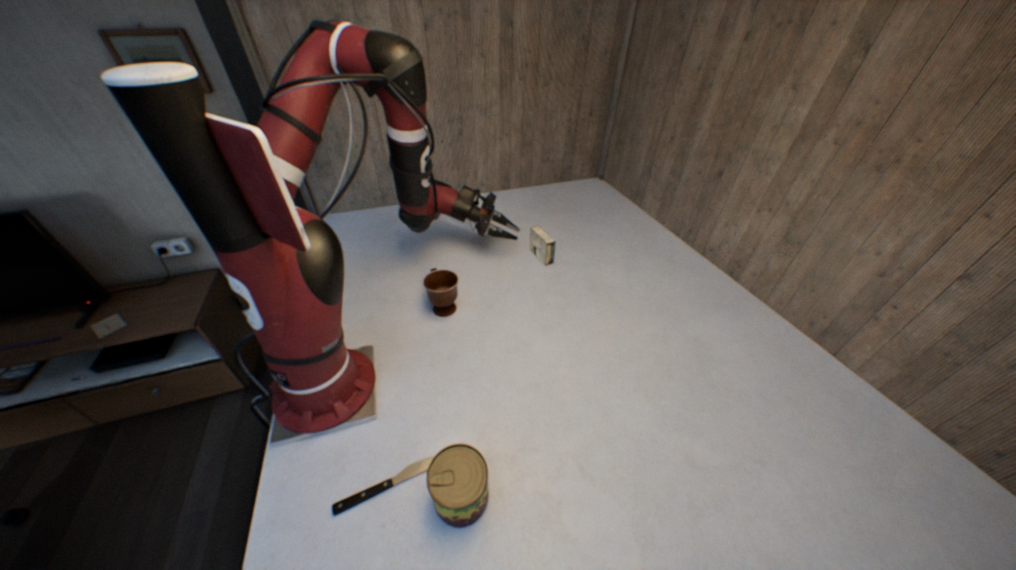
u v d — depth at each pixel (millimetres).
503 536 577
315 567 545
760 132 926
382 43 642
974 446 661
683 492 628
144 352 1583
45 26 1116
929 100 631
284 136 662
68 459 1542
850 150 753
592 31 1283
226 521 1363
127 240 1556
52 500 1418
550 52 1285
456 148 1398
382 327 934
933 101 627
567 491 629
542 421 731
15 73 1155
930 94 629
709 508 608
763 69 889
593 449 686
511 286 1064
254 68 1049
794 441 699
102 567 1254
